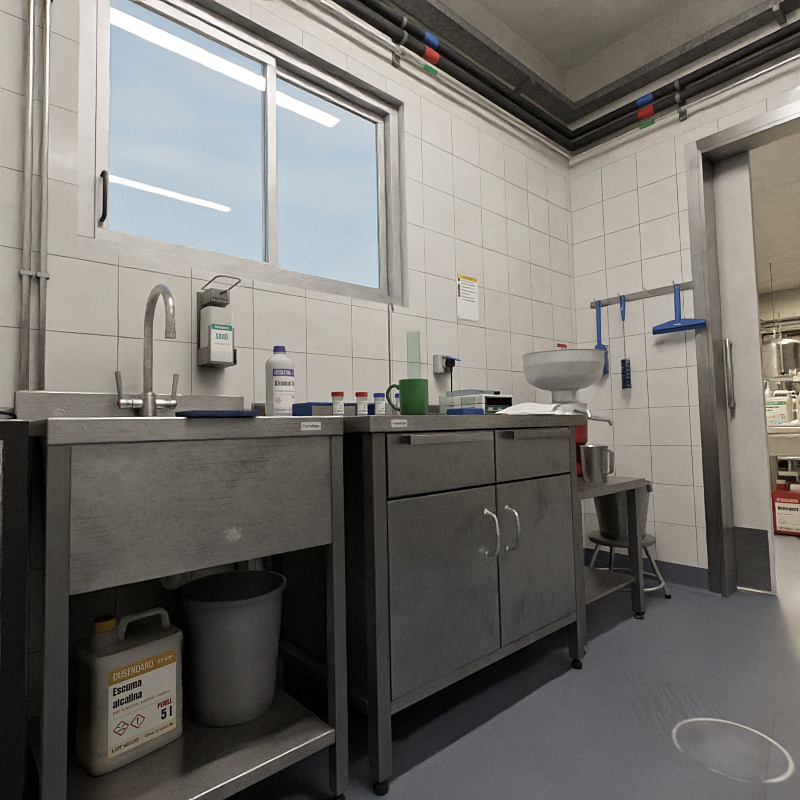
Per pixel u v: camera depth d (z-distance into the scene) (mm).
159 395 1450
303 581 1518
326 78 1996
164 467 942
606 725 1438
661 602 2398
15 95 1298
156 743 1080
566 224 3055
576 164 3078
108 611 1368
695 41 2490
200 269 1625
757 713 1479
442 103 2379
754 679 1672
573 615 1756
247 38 1781
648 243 2750
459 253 2397
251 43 1792
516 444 1595
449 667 1346
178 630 1146
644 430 2747
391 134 2208
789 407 3944
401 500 1269
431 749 1350
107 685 1019
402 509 1270
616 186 2889
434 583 1327
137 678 1060
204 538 982
